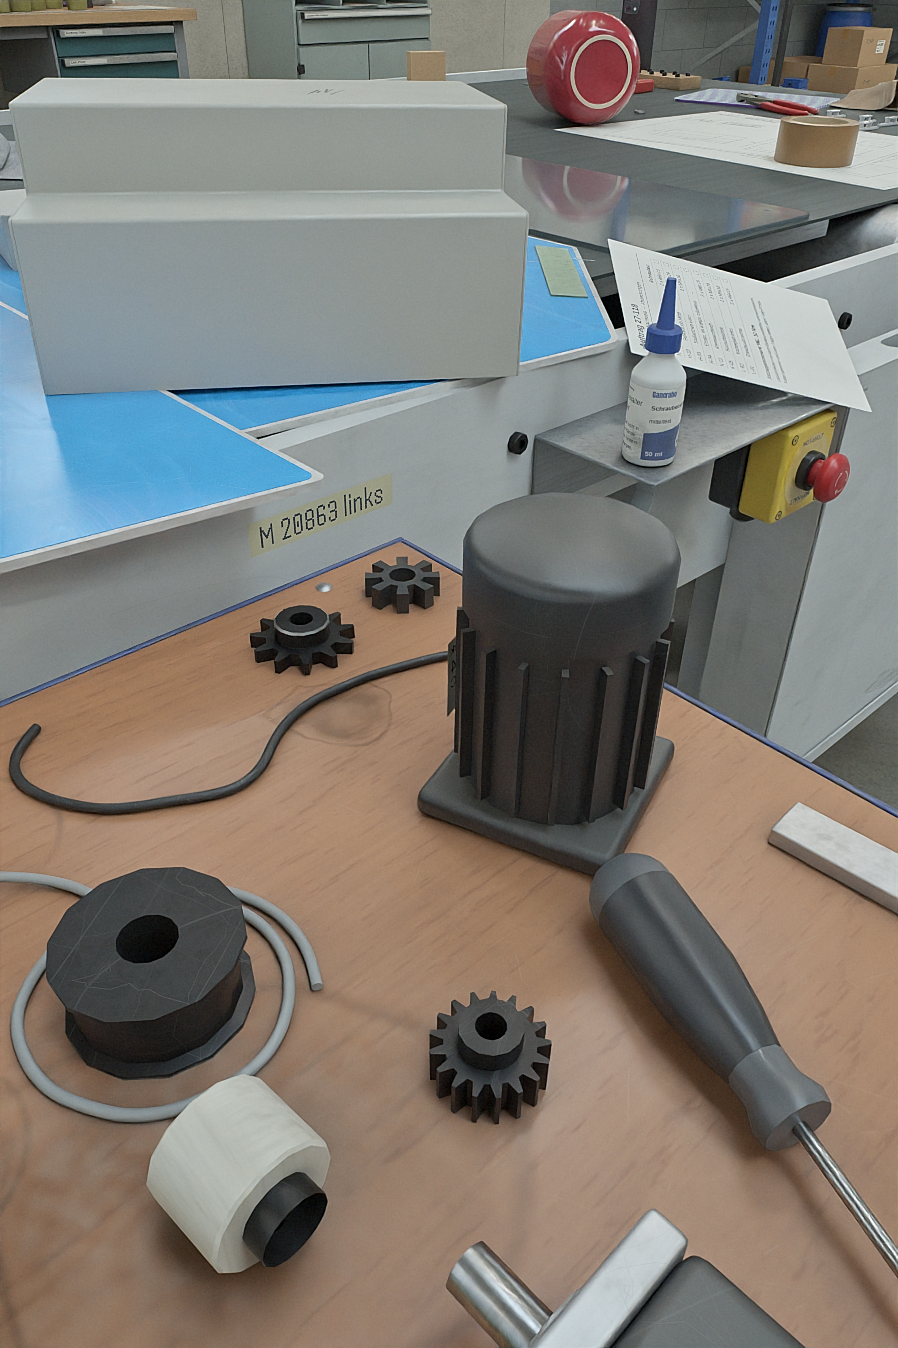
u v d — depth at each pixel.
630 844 0.401
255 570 0.611
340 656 0.504
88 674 0.489
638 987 0.346
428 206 0.619
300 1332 0.258
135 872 0.345
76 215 0.574
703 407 0.781
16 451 0.552
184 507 0.500
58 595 0.528
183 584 0.579
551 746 0.369
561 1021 0.334
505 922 0.368
